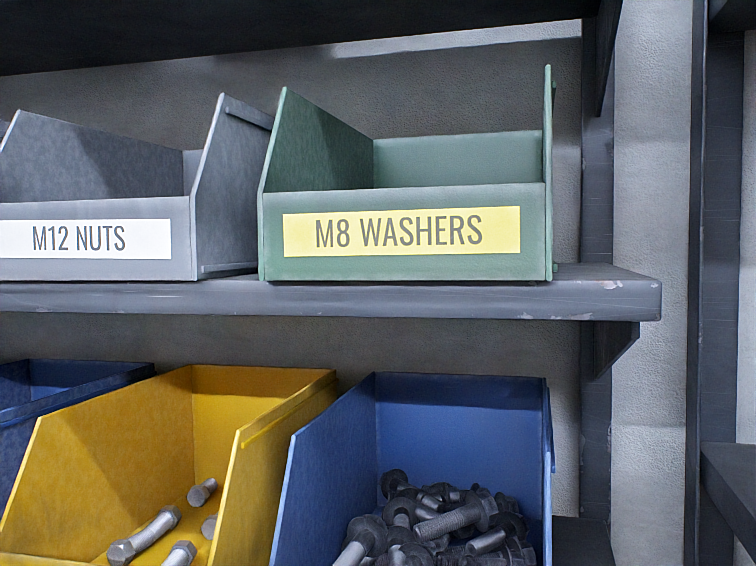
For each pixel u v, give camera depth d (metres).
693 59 0.505
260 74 0.618
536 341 0.569
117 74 0.657
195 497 0.565
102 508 0.484
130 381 0.577
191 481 0.608
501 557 0.421
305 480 0.390
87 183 0.472
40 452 0.423
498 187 0.299
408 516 0.462
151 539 0.488
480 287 0.312
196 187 0.344
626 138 0.539
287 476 0.364
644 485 0.554
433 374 0.544
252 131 0.411
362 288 0.327
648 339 0.545
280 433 0.448
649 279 0.294
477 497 0.408
